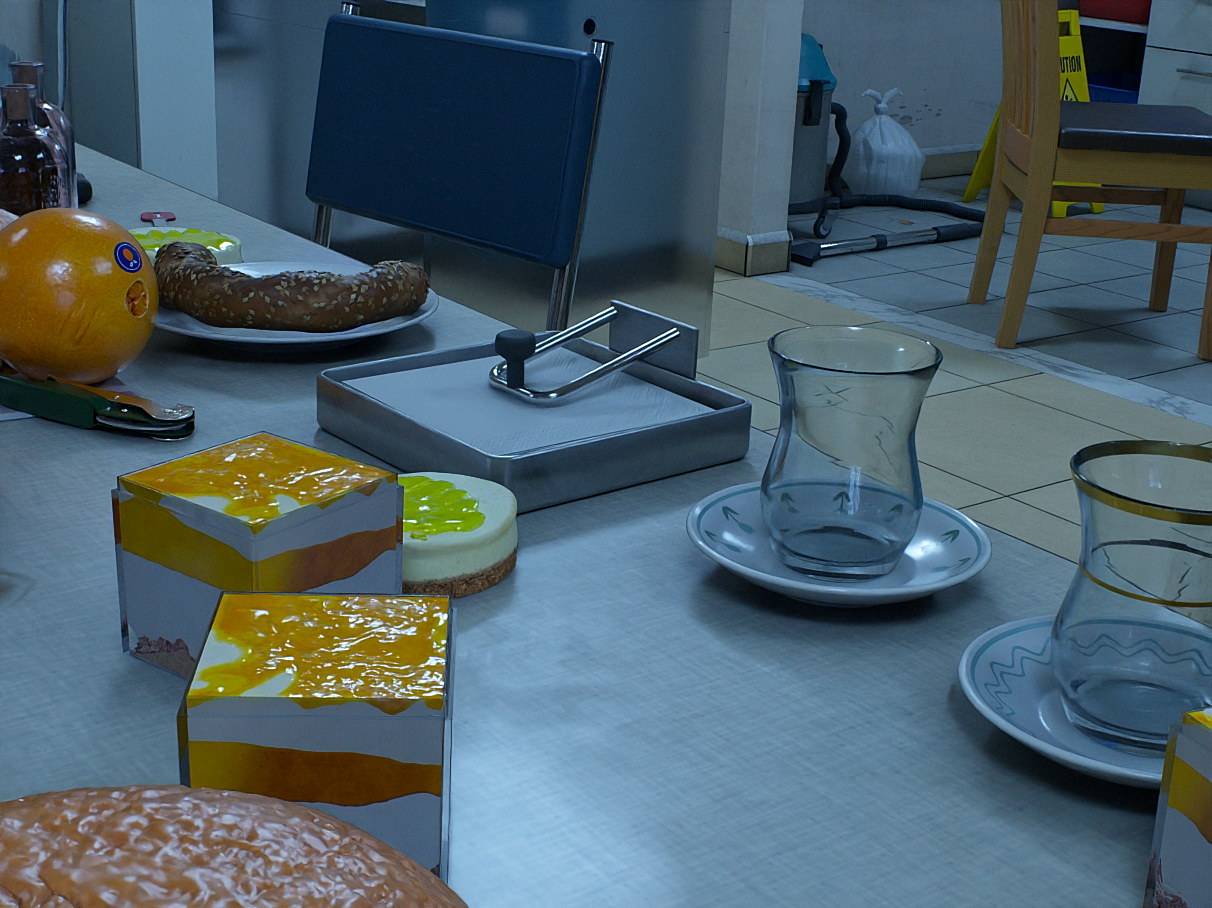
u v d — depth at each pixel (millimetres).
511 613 616
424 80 1736
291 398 835
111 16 3697
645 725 542
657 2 2708
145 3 3607
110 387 835
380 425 750
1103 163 3653
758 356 3649
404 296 913
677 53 2767
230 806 365
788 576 639
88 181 1233
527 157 1644
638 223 2810
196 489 547
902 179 5245
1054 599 648
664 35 2737
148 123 3686
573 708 551
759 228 4302
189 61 3700
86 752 512
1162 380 3609
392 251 2587
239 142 2837
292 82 2692
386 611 468
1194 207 5450
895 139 5216
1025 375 3601
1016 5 3781
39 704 538
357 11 1846
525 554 667
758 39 4152
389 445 747
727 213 4346
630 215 2793
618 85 2700
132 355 827
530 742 529
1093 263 4630
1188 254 4789
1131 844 488
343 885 338
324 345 903
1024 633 576
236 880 338
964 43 5646
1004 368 3643
